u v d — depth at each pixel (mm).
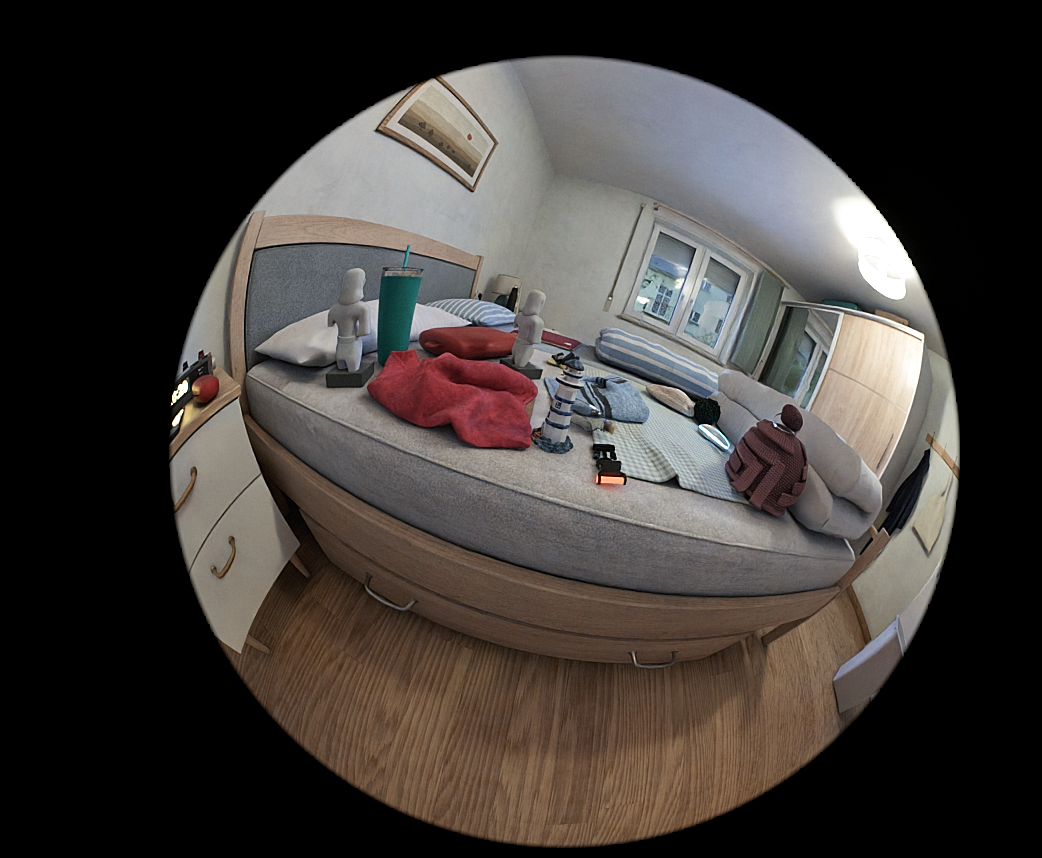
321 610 337
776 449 322
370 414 259
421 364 299
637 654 448
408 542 277
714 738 261
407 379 285
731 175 645
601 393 480
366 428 246
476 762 191
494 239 1415
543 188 1551
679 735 303
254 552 170
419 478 252
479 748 233
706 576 299
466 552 296
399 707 249
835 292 1038
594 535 266
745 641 605
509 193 1150
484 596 326
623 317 2382
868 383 784
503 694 389
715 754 197
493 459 269
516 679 435
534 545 285
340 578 450
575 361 272
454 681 377
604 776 196
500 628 399
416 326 541
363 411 258
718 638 401
